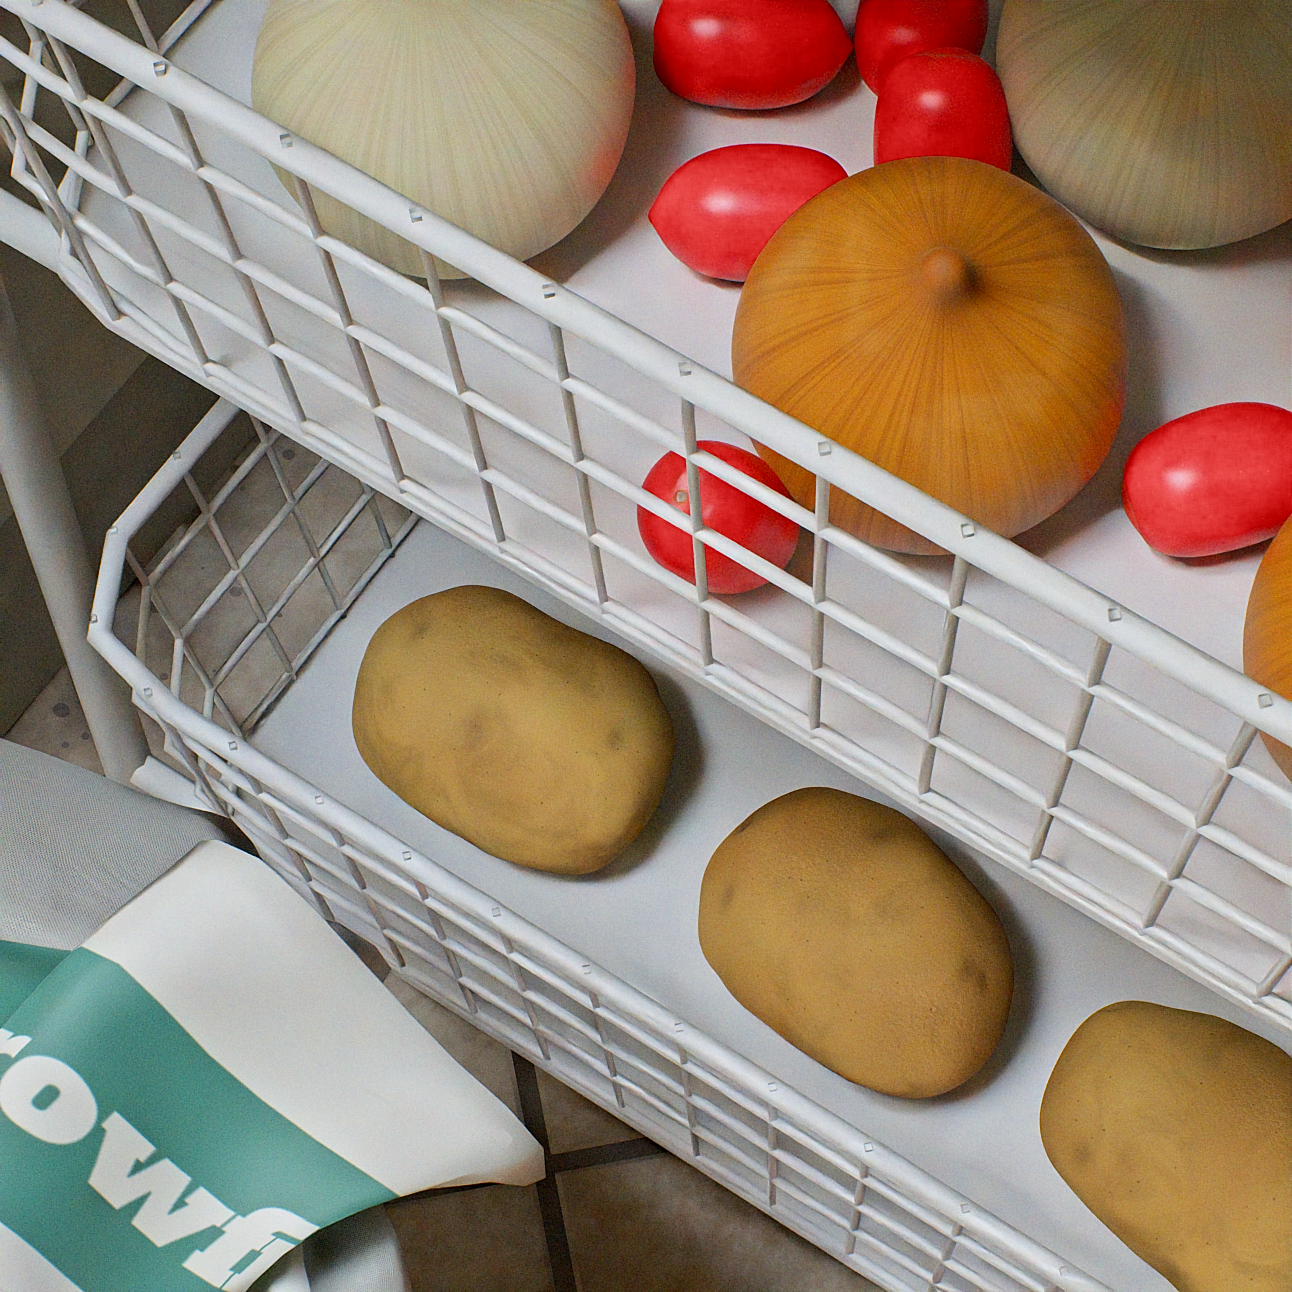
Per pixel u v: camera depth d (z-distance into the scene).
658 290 0.674
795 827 0.877
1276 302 0.672
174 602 1.084
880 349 0.599
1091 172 0.647
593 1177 0.998
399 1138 0.637
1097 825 0.583
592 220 0.681
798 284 0.611
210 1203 0.632
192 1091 0.626
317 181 0.538
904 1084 0.859
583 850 0.890
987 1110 0.891
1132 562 0.646
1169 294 0.673
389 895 0.920
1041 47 0.644
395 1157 0.635
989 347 0.597
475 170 0.634
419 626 0.910
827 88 0.696
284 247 0.679
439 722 0.893
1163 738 0.629
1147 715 0.524
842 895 0.865
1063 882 0.612
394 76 0.628
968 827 0.617
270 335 0.624
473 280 0.675
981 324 0.595
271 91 0.644
